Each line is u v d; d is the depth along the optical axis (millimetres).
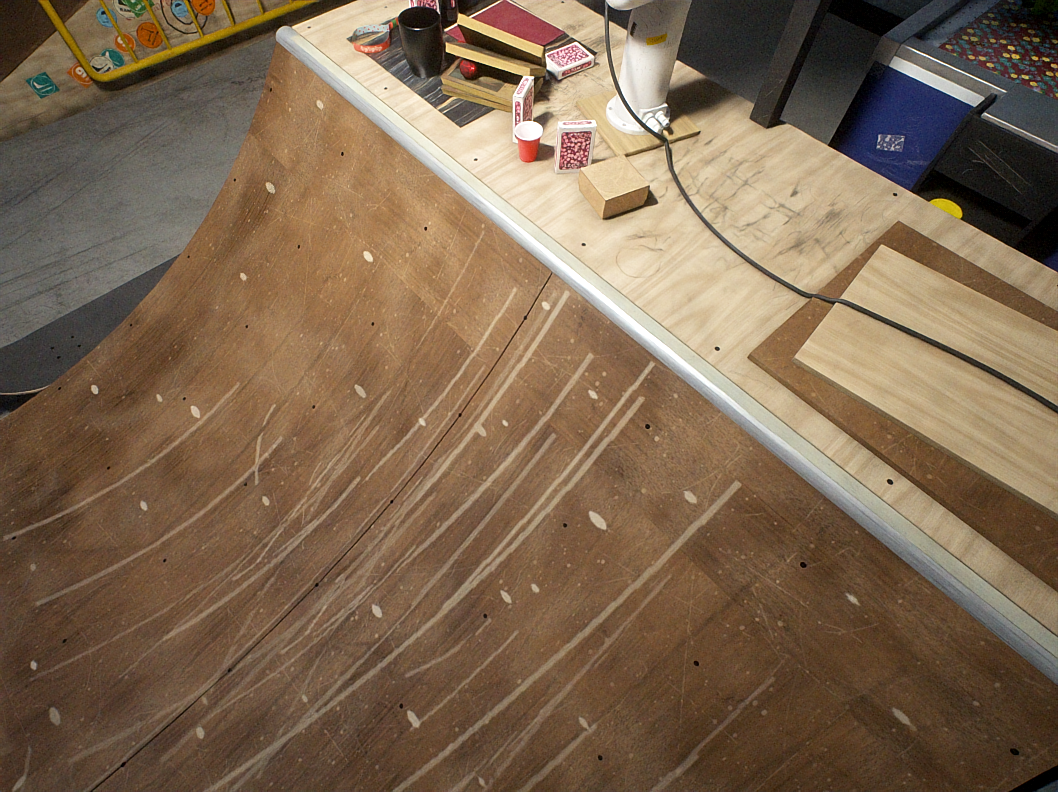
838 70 2463
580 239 1004
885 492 779
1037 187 1031
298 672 1140
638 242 1003
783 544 830
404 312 1176
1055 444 792
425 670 1077
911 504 772
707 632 892
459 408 1113
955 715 741
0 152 2126
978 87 1081
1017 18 1213
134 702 1163
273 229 1363
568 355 990
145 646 1206
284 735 1106
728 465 860
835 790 813
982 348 870
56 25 1975
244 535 1253
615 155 1116
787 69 1061
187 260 1480
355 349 1236
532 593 1027
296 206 1326
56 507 1354
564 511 1007
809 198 1062
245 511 1268
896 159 1253
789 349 879
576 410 989
